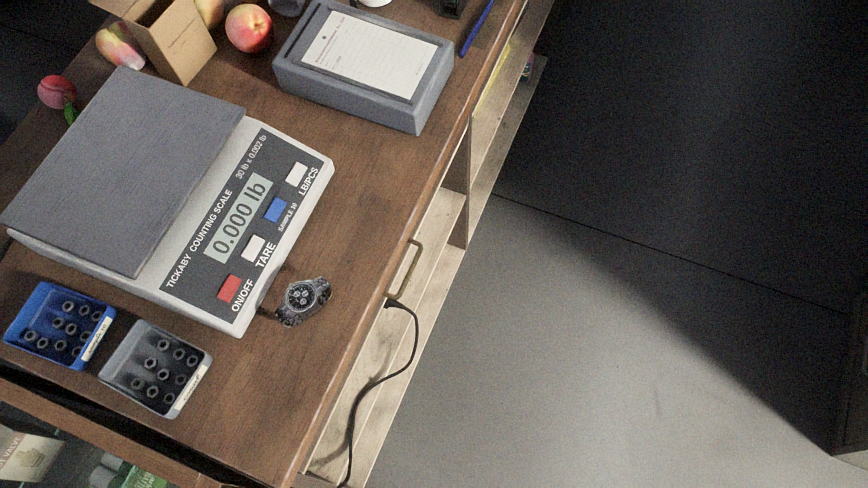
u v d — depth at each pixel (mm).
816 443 1594
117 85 869
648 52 2155
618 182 1941
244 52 1032
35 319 843
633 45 2170
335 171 926
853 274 1782
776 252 1820
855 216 1859
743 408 1637
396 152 936
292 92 976
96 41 987
